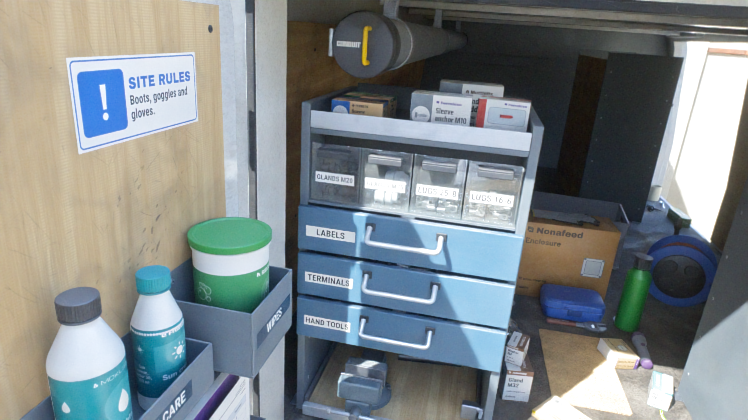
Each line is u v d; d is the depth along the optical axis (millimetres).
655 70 2574
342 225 1069
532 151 953
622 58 2589
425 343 1083
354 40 924
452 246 1031
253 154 866
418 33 1269
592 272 1856
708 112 4910
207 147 675
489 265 1026
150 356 536
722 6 655
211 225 667
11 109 387
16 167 398
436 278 1061
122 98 503
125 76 503
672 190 5205
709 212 5196
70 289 441
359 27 915
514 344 1343
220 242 619
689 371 1391
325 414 1237
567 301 1757
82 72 449
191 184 649
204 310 617
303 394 1260
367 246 1072
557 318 1784
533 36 3666
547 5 699
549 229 1830
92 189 481
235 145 765
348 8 1600
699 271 1782
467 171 1099
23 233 413
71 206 458
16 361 423
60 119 433
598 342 1648
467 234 1015
